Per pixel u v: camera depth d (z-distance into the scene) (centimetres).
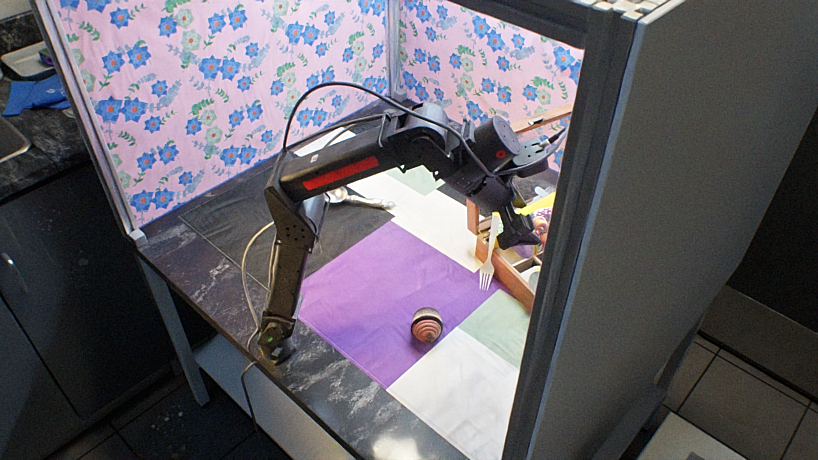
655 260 68.5
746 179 90.7
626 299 66.6
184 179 153.1
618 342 74.9
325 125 181.3
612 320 66.3
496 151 83.9
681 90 46.4
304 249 100.7
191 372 181.7
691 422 192.0
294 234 96.5
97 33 121.2
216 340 185.2
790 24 64.3
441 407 114.9
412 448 109.0
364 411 114.2
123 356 179.6
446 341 125.9
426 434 111.0
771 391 200.2
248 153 164.5
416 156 85.0
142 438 186.7
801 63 80.3
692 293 104.6
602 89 40.4
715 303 205.0
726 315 204.2
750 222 120.0
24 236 140.8
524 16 40.9
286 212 93.6
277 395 171.7
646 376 110.6
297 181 91.5
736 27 49.6
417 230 150.0
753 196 105.4
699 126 55.4
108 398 182.7
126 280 168.0
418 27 175.6
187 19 133.9
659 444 88.8
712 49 47.5
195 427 189.6
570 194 46.3
